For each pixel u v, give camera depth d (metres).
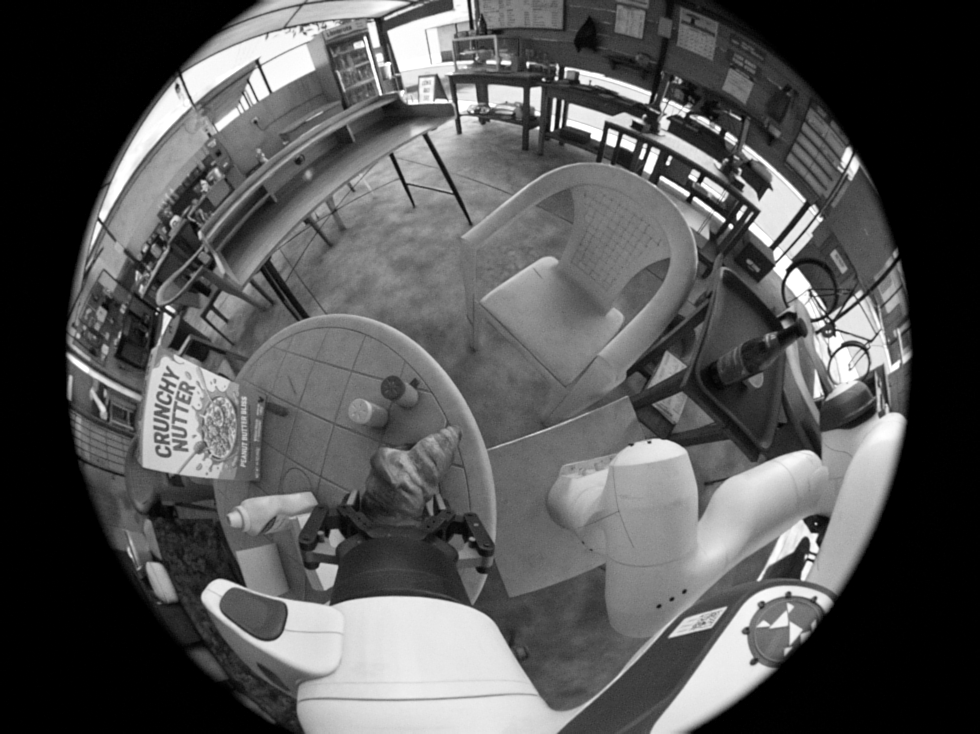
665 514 0.171
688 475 0.186
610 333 0.775
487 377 1.181
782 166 0.609
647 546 0.168
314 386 0.453
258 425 0.410
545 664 0.614
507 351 1.221
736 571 0.636
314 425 0.423
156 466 0.126
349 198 1.872
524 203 0.650
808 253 0.837
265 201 0.755
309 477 0.385
